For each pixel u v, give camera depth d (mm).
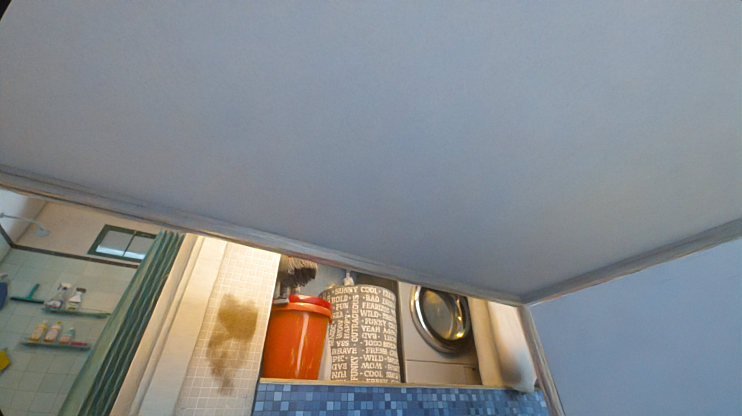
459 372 1632
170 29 362
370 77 421
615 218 746
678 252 844
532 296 1181
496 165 576
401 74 419
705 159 578
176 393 673
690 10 359
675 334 391
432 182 613
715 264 379
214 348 769
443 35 377
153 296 2550
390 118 480
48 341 2584
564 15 362
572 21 367
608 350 448
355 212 693
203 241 882
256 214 689
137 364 791
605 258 939
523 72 421
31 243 2923
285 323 1010
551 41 386
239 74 412
